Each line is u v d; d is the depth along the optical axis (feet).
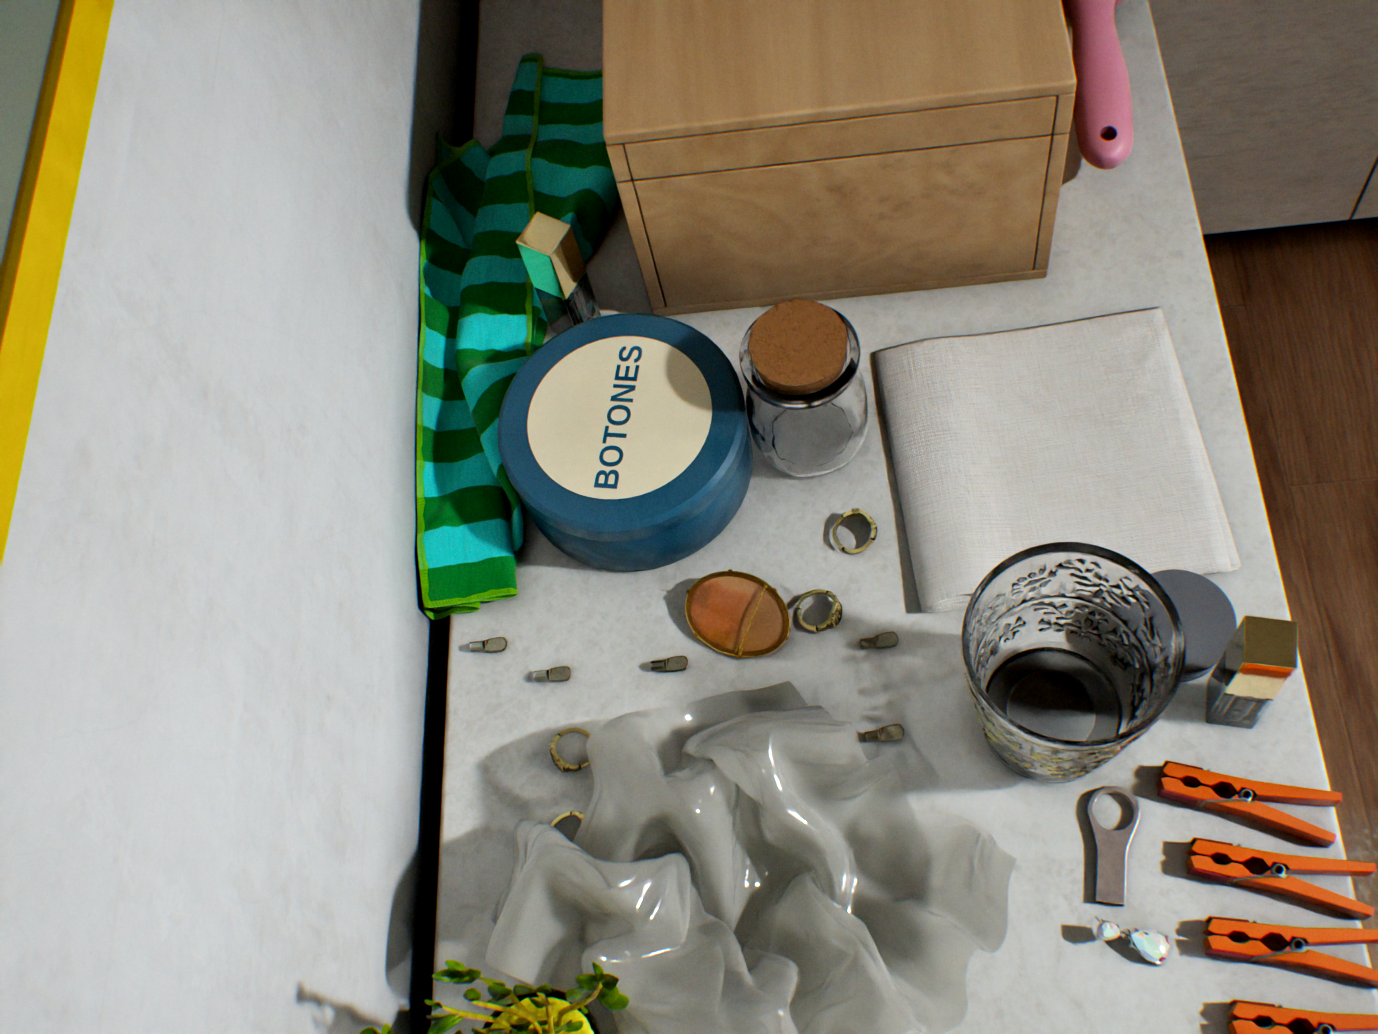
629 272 2.564
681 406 2.229
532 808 2.155
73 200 1.335
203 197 1.620
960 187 2.223
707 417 2.215
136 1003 1.325
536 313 2.489
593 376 2.273
